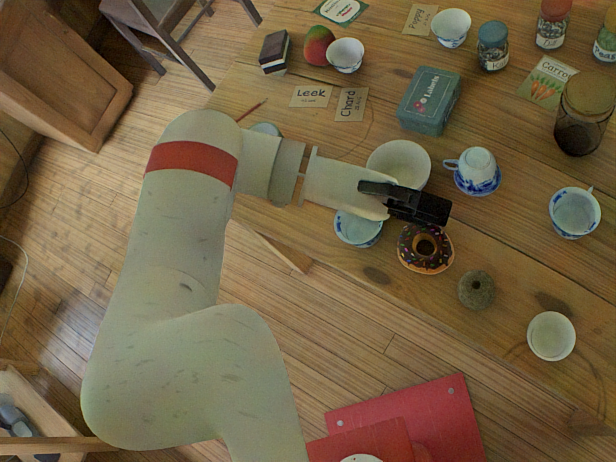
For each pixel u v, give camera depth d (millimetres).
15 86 1502
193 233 356
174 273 336
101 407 288
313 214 880
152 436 295
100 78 1774
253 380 274
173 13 1428
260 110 928
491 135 768
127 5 1474
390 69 833
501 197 764
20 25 1395
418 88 764
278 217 904
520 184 752
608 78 574
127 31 1657
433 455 1504
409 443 853
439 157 801
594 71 581
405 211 487
